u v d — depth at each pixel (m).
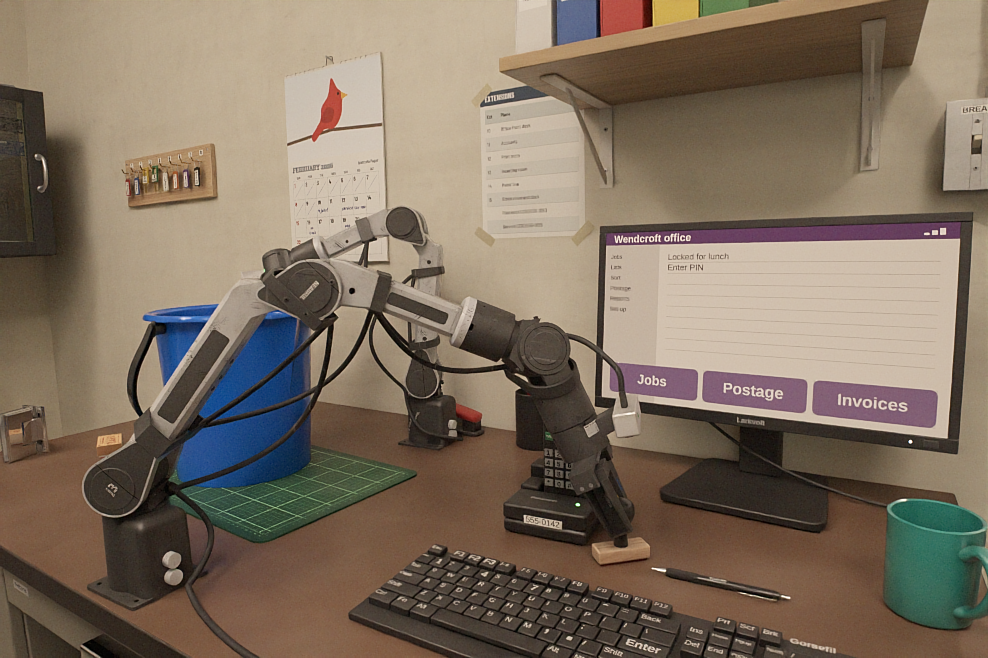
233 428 0.924
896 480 0.893
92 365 2.101
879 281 0.755
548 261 1.151
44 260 2.209
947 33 0.801
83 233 2.035
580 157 1.094
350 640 0.560
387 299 0.649
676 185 1.014
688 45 0.744
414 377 1.112
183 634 0.570
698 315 0.888
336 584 0.659
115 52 1.824
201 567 0.650
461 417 1.199
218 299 1.683
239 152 1.571
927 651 0.517
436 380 1.113
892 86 0.842
